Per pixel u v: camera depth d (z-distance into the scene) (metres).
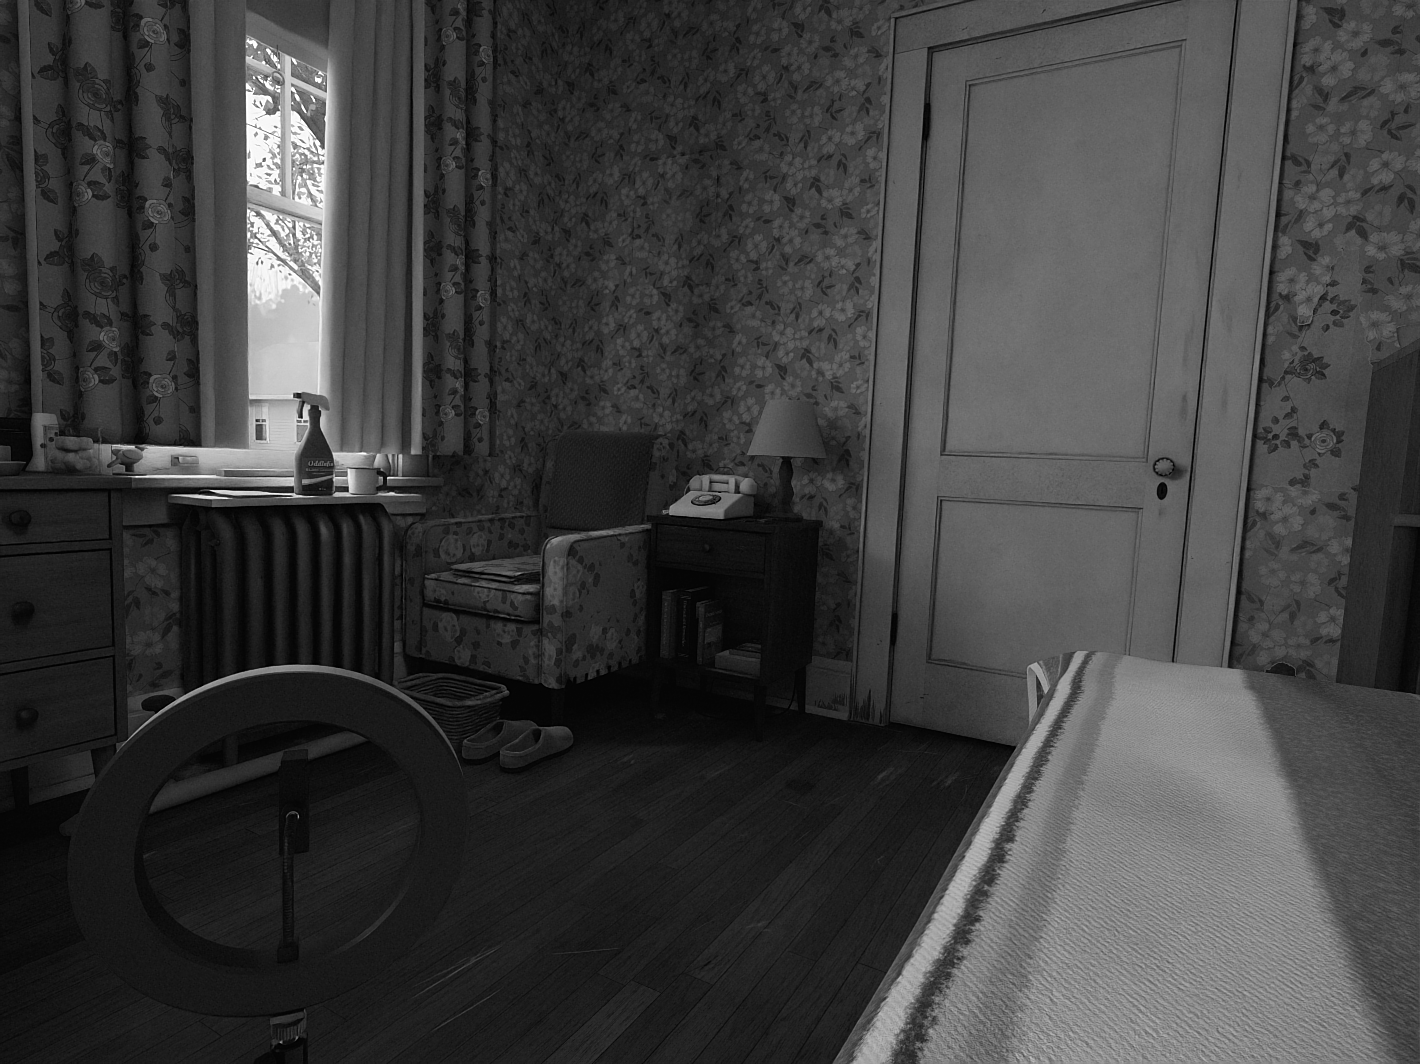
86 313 1.570
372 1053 1.078
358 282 2.273
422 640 2.513
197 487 1.974
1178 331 2.095
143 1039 1.085
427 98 2.331
